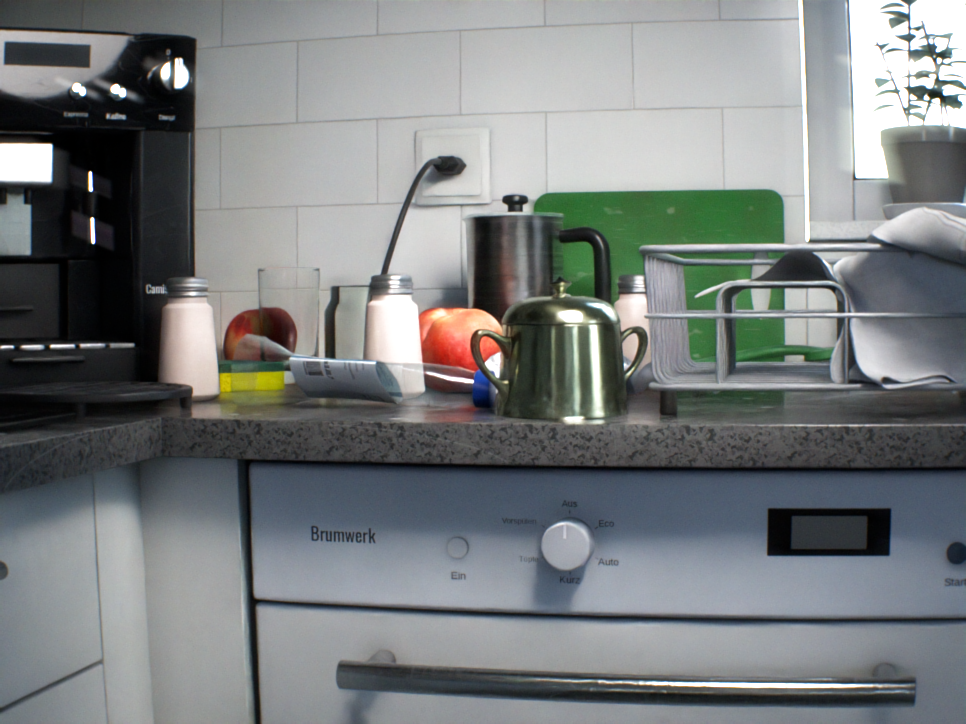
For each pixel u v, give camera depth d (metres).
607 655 1.036
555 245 1.448
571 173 1.602
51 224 1.358
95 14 1.730
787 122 1.547
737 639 1.015
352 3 1.654
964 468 0.982
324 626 1.084
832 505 0.993
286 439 1.037
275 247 1.683
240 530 1.093
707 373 1.198
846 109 1.628
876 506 0.986
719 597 1.013
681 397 1.243
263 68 1.681
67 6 1.739
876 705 0.936
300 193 1.674
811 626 1.003
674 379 1.114
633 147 1.586
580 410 1.027
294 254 1.678
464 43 1.625
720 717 1.019
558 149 1.605
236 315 1.562
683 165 1.574
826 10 1.629
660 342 1.115
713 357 1.437
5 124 1.220
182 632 1.105
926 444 0.937
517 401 1.040
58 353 1.232
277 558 1.087
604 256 1.439
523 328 1.040
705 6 1.563
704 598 1.015
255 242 1.689
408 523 1.063
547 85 1.605
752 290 1.562
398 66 1.643
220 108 1.694
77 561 1.002
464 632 1.060
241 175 1.690
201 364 1.233
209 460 1.095
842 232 1.518
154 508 1.107
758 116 1.554
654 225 1.564
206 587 1.099
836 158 1.633
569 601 1.037
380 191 1.652
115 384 1.192
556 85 1.603
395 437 1.019
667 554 1.020
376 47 1.649
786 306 1.554
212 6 1.694
